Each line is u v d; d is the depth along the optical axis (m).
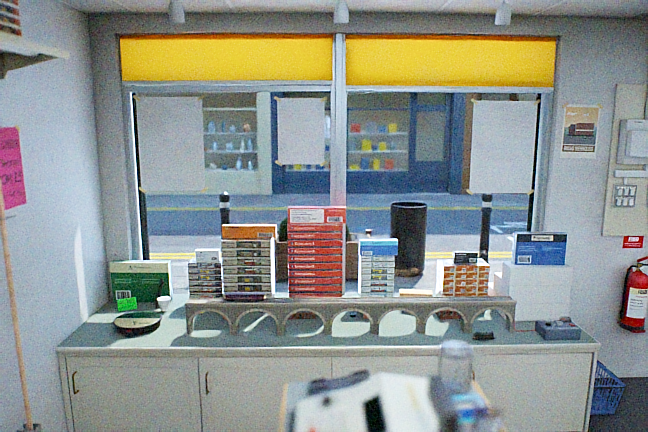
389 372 2.698
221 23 3.041
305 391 1.646
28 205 2.391
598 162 3.242
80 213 2.935
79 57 2.910
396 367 2.693
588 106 3.172
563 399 2.750
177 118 3.235
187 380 2.688
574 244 3.344
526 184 3.357
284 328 2.792
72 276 2.832
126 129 3.214
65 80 2.747
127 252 3.300
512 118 3.272
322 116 3.249
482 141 3.297
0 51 2.095
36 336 2.451
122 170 3.198
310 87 3.185
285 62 3.130
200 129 3.251
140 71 3.123
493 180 3.348
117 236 3.279
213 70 3.131
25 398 2.252
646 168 3.212
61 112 2.707
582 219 3.313
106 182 3.211
